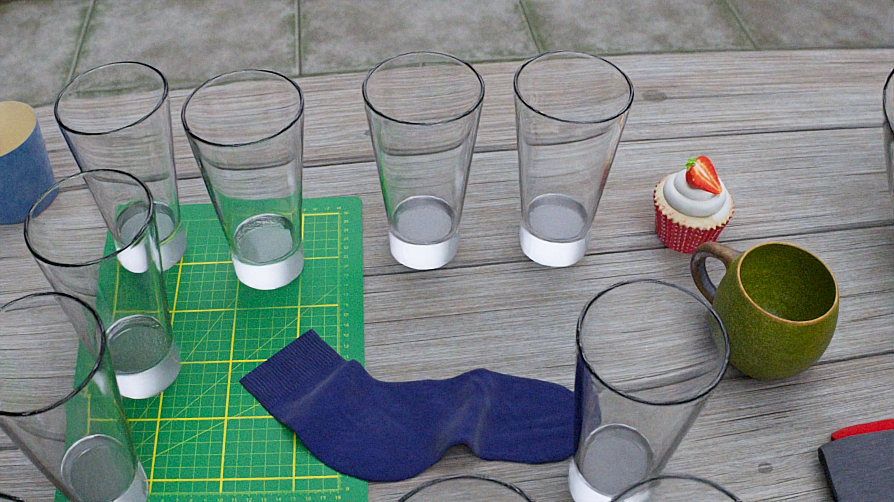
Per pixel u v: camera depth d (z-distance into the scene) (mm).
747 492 603
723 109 890
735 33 2381
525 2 2455
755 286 696
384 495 605
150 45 2318
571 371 675
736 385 665
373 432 633
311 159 832
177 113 879
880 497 577
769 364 626
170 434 630
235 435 631
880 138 868
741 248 761
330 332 694
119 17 2418
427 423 639
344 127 863
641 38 2348
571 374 673
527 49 2297
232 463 615
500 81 914
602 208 792
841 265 748
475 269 743
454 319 708
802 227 779
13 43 2351
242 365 672
